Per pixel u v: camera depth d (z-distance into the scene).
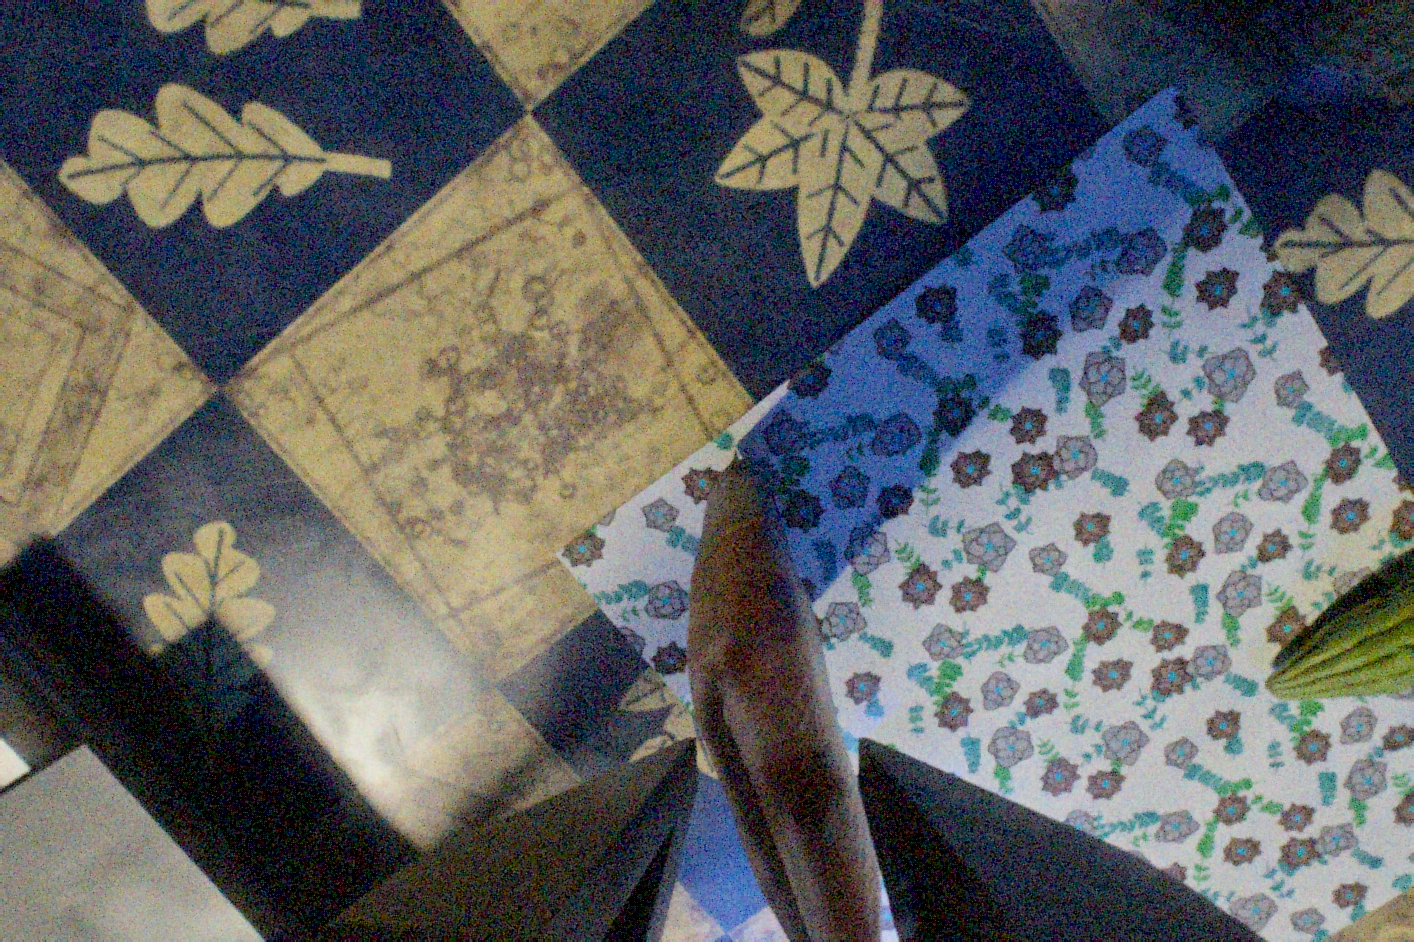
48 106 0.268
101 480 0.299
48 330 0.286
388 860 0.338
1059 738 0.322
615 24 0.261
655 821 0.109
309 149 0.271
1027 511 0.299
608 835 0.091
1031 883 0.076
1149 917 0.068
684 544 0.303
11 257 0.280
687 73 0.264
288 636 0.314
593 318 0.284
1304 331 0.282
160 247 0.279
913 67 0.264
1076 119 0.267
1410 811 0.329
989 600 0.308
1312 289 0.280
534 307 0.283
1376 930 0.344
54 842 0.283
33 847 0.284
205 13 0.261
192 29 0.262
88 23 0.262
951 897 0.086
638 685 0.318
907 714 0.319
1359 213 0.274
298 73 0.265
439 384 0.290
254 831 0.335
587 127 0.269
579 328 0.285
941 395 0.289
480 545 0.304
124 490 0.300
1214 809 0.329
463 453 0.296
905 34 0.261
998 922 0.072
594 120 0.268
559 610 0.310
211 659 0.316
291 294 0.282
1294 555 0.303
